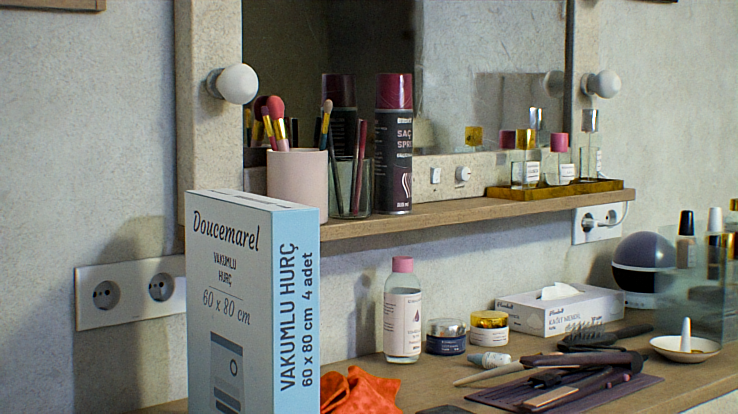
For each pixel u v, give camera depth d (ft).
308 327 3.664
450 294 5.873
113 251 4.392
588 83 6.253
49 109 4.137
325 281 5.223
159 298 4.602
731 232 6.198
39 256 4.167
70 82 4.188
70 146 4.214
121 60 4.334
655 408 4.614
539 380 4.799
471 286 5.991
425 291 5.730
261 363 3.677
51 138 4.155
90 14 4.219
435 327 5.419
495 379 5.003
